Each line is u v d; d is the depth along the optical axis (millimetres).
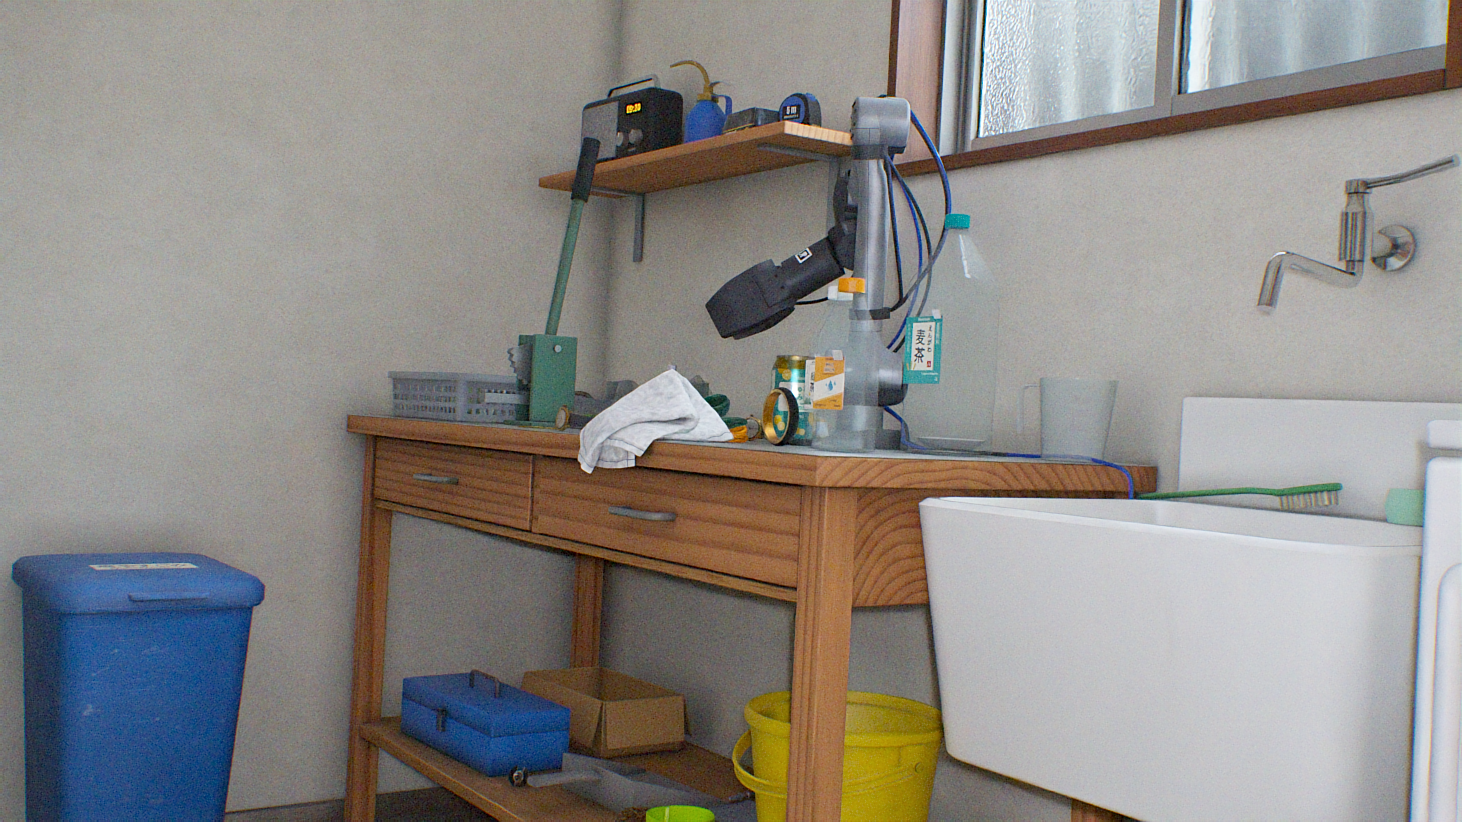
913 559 1643
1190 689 1232
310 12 2669
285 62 2645
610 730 2492
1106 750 1315
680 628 2747
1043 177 2024
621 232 3003
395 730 2635
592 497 1984
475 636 2891
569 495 2039
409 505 2555
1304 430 1647
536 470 2139
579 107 2995
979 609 1439
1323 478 1625
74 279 2451
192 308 2561
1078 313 1960
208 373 2580
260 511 2639
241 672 2223
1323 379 1653
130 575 2151
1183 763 1244
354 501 2740
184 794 2183
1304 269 1486
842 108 2407
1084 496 1806
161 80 2523
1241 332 1745
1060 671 1354
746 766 2498
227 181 2591
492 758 2342
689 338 2767
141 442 2518
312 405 2689
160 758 2158
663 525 1828
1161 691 1258
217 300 2586
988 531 1421
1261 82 1846
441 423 2340
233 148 2595
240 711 2628
